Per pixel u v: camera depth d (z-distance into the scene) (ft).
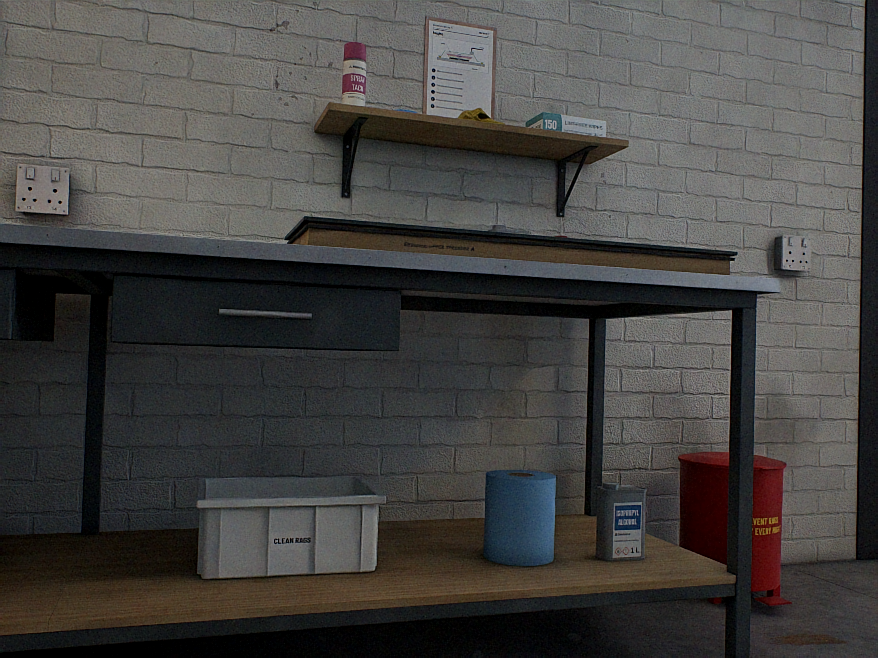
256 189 7.501
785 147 9.404
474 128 7.362
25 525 6.858
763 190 9.297
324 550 5.720
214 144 7.388
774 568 7.736
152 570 5.697
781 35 9.408
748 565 6.054
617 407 8.660
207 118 7.372
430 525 7.494
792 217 9.421
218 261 4.882
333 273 5.101
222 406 7.378
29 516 6.868
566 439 8.465
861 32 9.783
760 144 9.293
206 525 5.502
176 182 7.280
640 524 6.438
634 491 6.422
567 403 8.474
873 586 8.492
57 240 4.485
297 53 7.638
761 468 7.598
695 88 9.027
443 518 8.028
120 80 7.144
